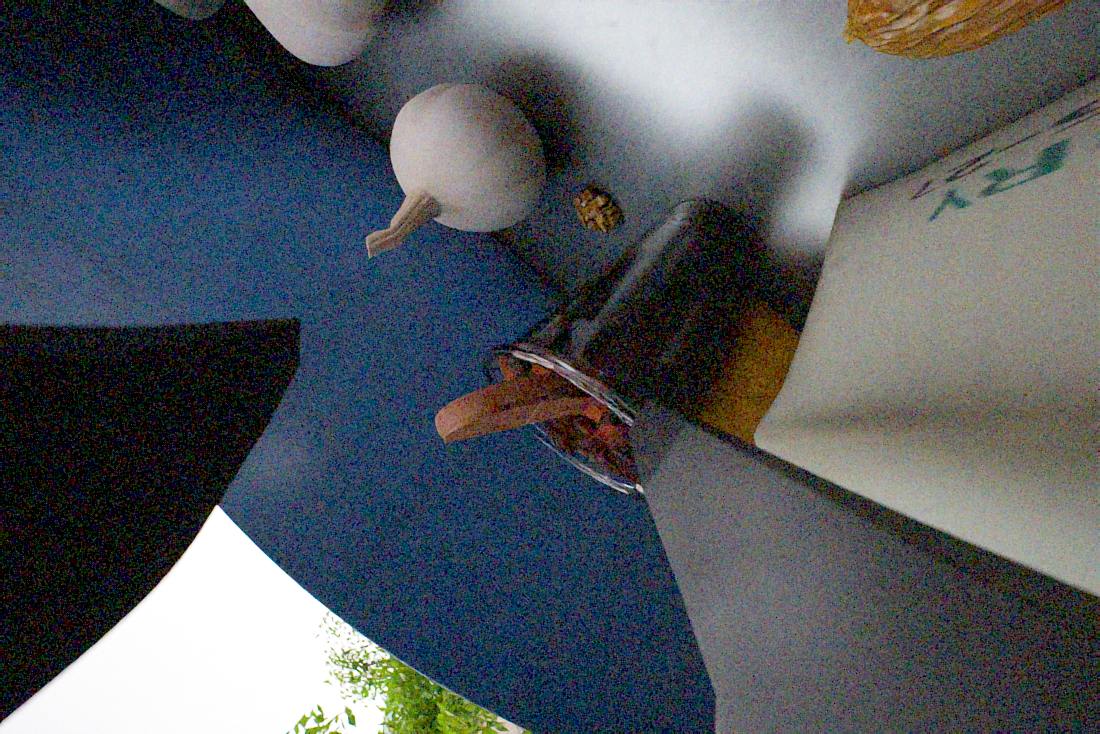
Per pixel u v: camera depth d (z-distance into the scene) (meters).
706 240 0.165
